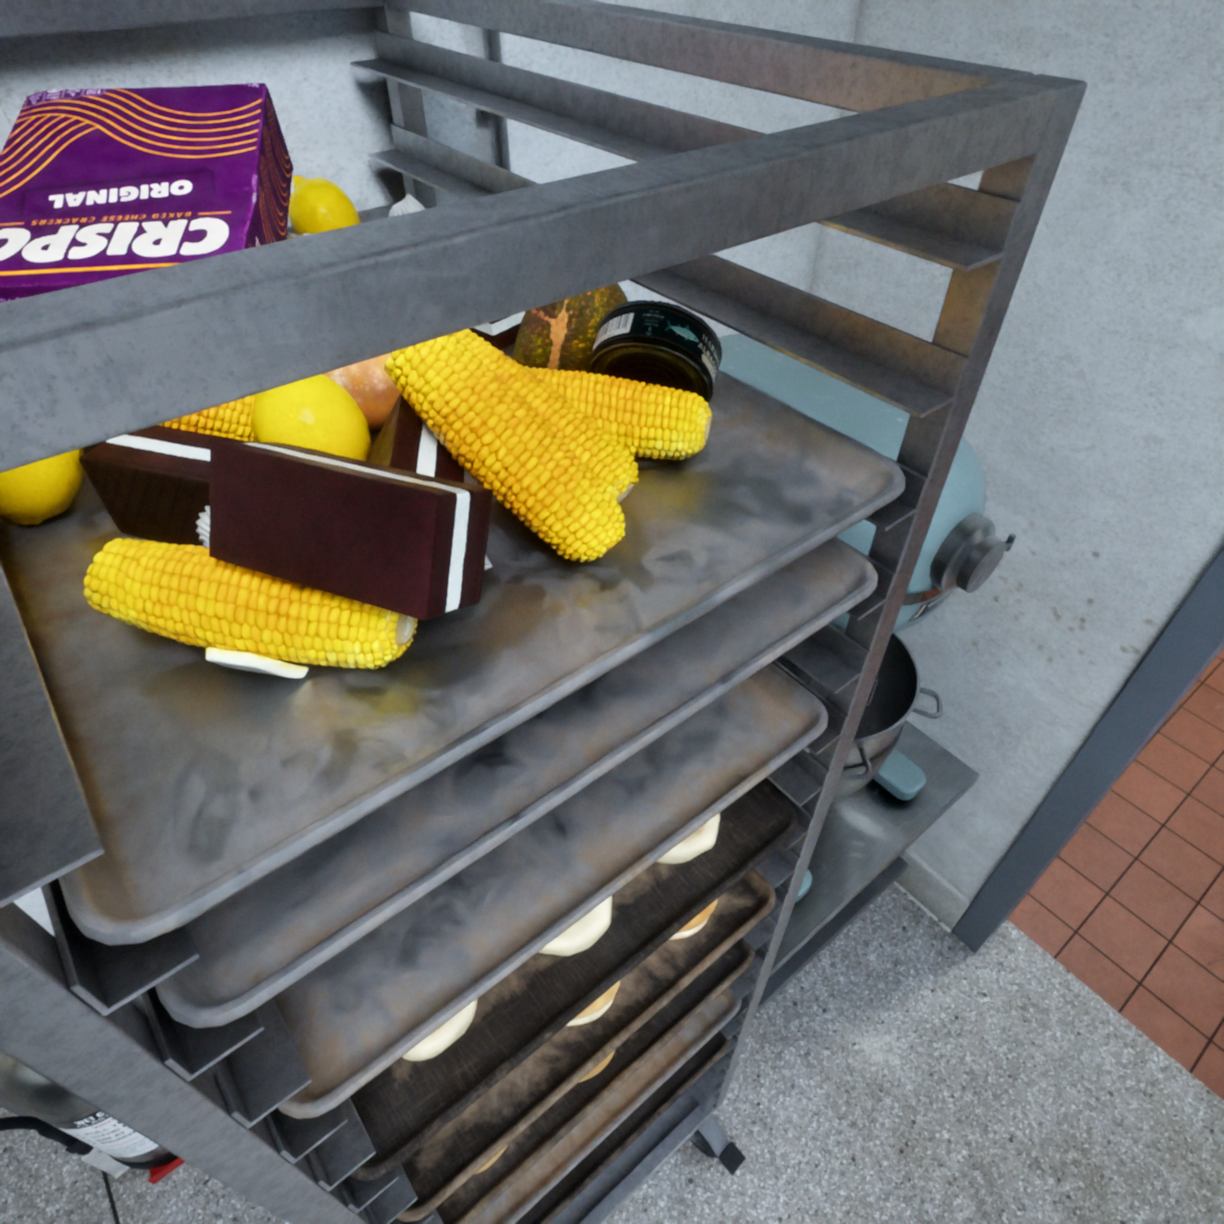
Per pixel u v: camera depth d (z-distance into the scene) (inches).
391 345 7.85
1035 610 51.26
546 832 22.37
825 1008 67.73
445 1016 17.94
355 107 30.28
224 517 13.49
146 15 23.76
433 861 15.23
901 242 15.04
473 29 31.43
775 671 25.70
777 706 25.73
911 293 48.35
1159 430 40.76
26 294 17.01
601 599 16.30
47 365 6.11
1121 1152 60.22
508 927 20.36
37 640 15.26
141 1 23.52
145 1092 12.07
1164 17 33.57
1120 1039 66.03
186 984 12.95
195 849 12.12
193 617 13.82
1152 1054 65.21
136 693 14.40
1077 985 69.21
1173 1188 58.59
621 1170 54.00
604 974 25.28
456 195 26.88
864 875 53.18
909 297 48.57
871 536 35.66
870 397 39.52
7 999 9.33
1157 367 39.58
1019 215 14.32
